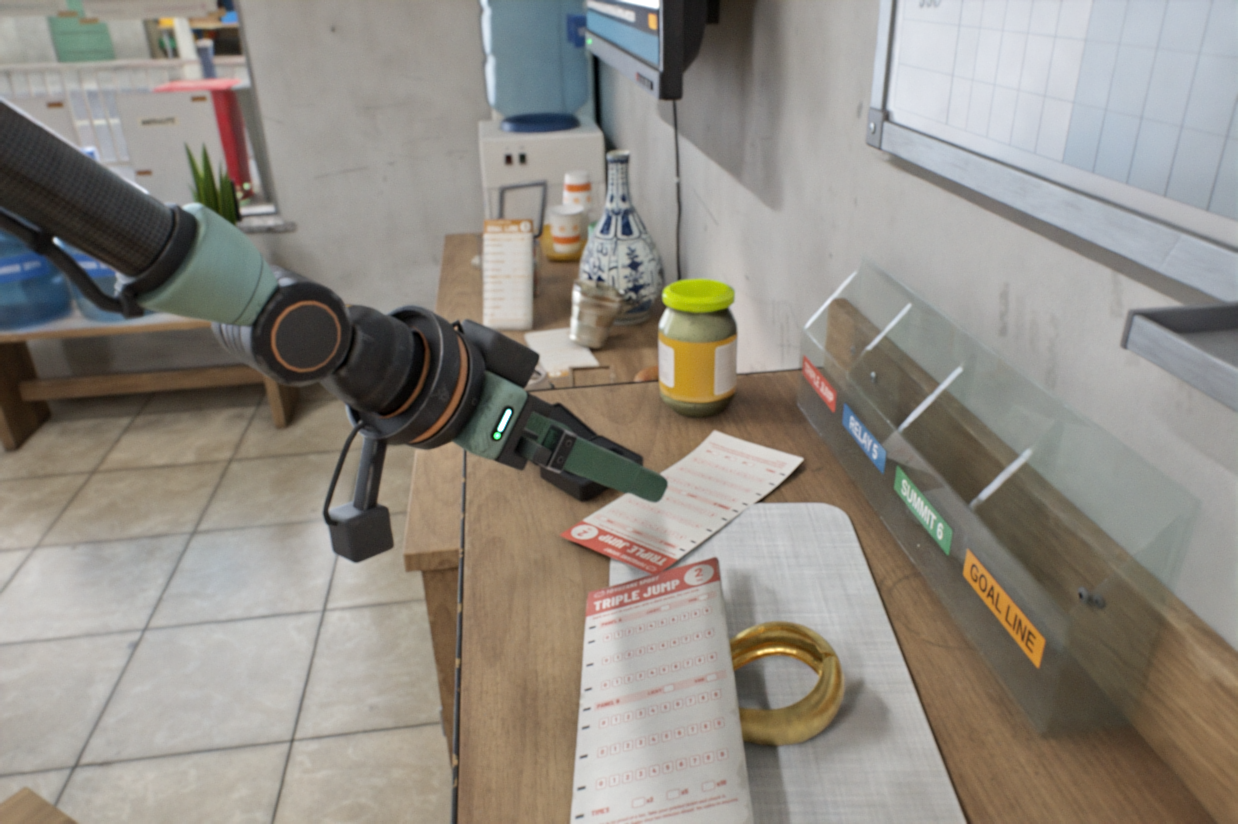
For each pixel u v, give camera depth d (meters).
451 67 2.923
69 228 0.315
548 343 1.458
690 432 0.755
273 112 2.909
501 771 0.441
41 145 0.301
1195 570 0.429
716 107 1.266
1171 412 0.436
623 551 0.591
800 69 0.912
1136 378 0.458
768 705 0.470
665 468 0.702
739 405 0.799
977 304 0.607
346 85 2.903
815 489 0.669
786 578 0.567
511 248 1.540
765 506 0.642
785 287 1.022
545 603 0.557
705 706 0.440
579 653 0.516
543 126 2.259
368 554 0.441
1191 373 0.316
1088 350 0.494
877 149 0.745
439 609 1.004
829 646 0.460
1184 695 0.418
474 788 0.433
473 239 2.060
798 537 0.607
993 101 0.537
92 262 2.637
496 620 0.544
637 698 0.461
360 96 2.923
